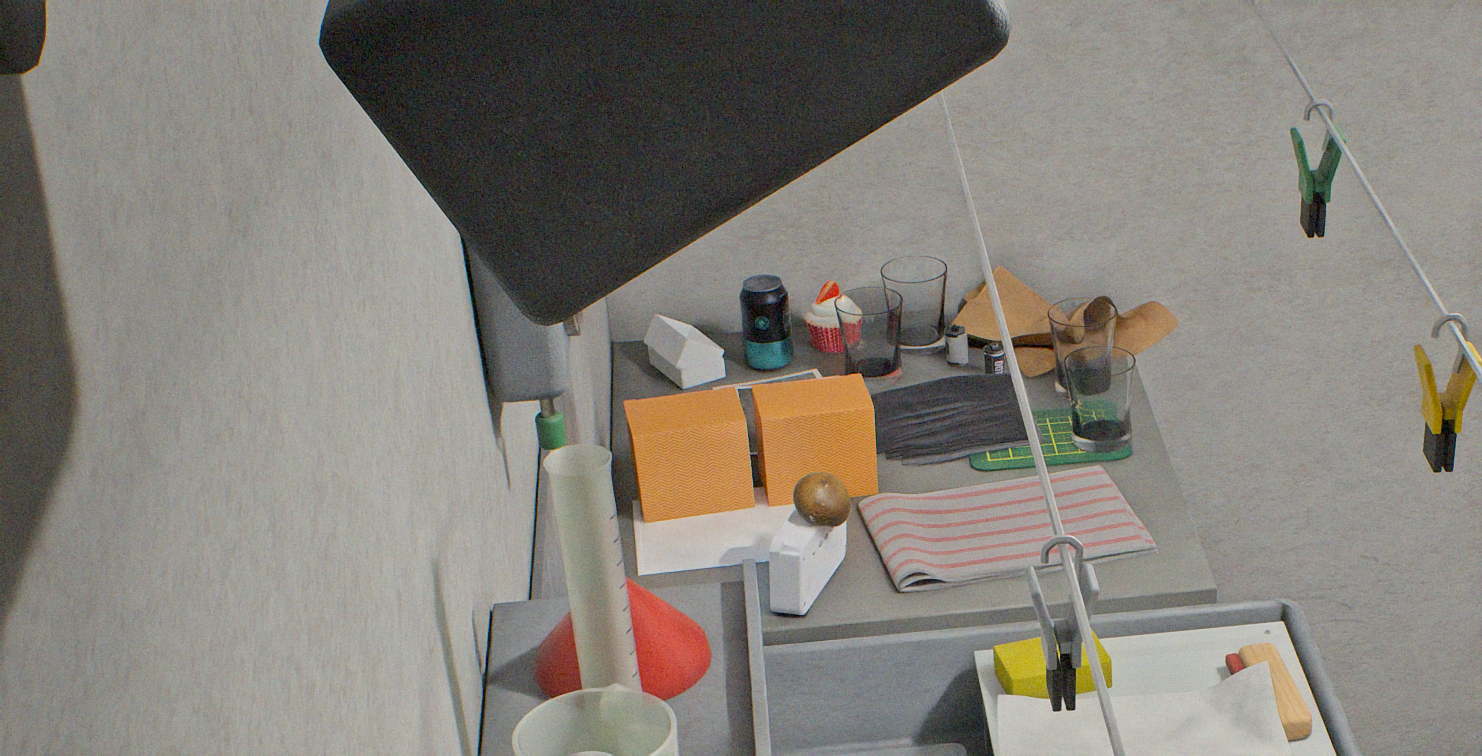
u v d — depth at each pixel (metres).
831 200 3.209
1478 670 3.718
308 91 1.195
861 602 2.710
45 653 0.691
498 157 0.623
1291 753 2.428
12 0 0.671
